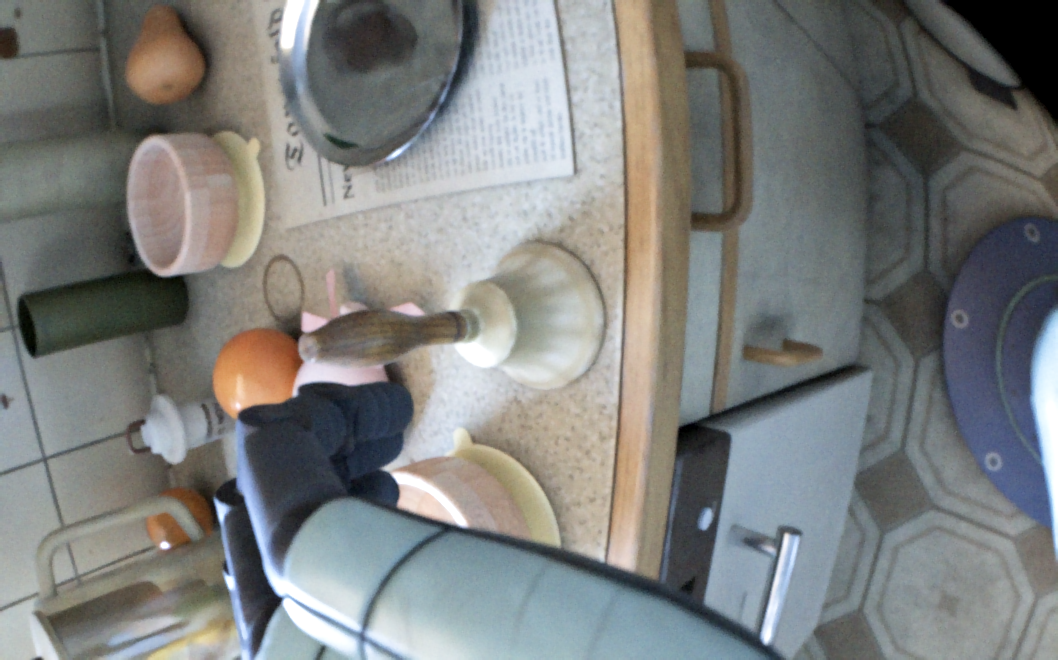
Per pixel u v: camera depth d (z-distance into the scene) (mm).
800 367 565
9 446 665
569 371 329
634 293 287
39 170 455
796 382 570
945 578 848
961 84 403
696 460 407
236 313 558
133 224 501
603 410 333
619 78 231
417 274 387
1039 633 726
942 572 849
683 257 281
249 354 463
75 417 701
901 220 659
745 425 461
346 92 346
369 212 390
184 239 450
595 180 271
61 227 597
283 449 101
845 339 662
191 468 762
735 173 301
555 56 244
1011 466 660
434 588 72
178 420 573
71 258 619
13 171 442
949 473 781
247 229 484
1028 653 753
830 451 679
